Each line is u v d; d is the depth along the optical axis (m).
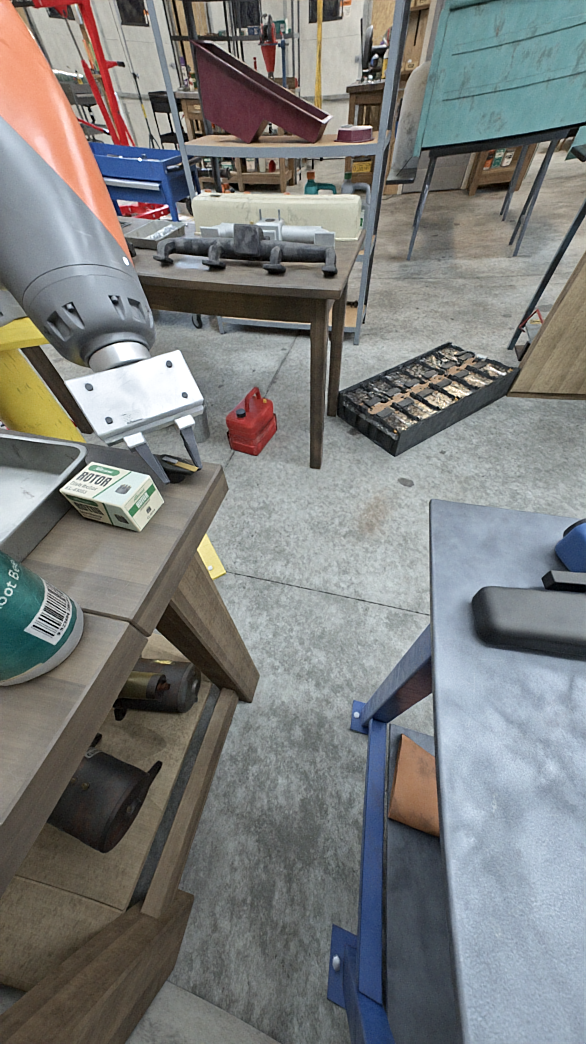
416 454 1.752
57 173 0.266
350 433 1.888
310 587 1.278
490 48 2.608
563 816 0.195
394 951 0.629
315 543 1.410
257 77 2.010
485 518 0.325
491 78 2.674
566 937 0.173
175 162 2.223
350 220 1.290
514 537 0.310
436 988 0.612
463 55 2.639
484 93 2.713
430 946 0.632
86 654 0.256
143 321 0.313
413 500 1.547
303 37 7.132
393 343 2.565
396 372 2.022
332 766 0.935
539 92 2.681
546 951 0.171
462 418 1.916
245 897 0.807
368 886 0.677
